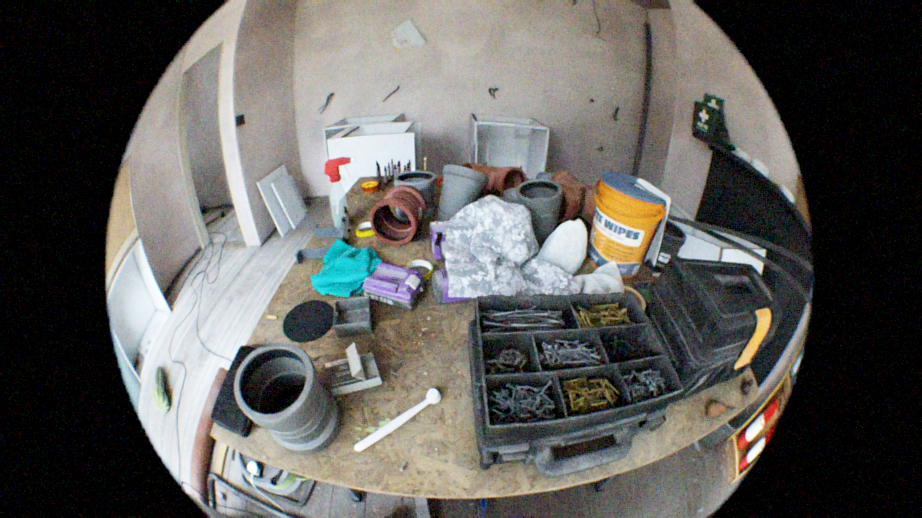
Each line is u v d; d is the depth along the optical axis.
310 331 0.536
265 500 0.668
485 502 0.801
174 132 1.335
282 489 0.727
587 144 2.684
